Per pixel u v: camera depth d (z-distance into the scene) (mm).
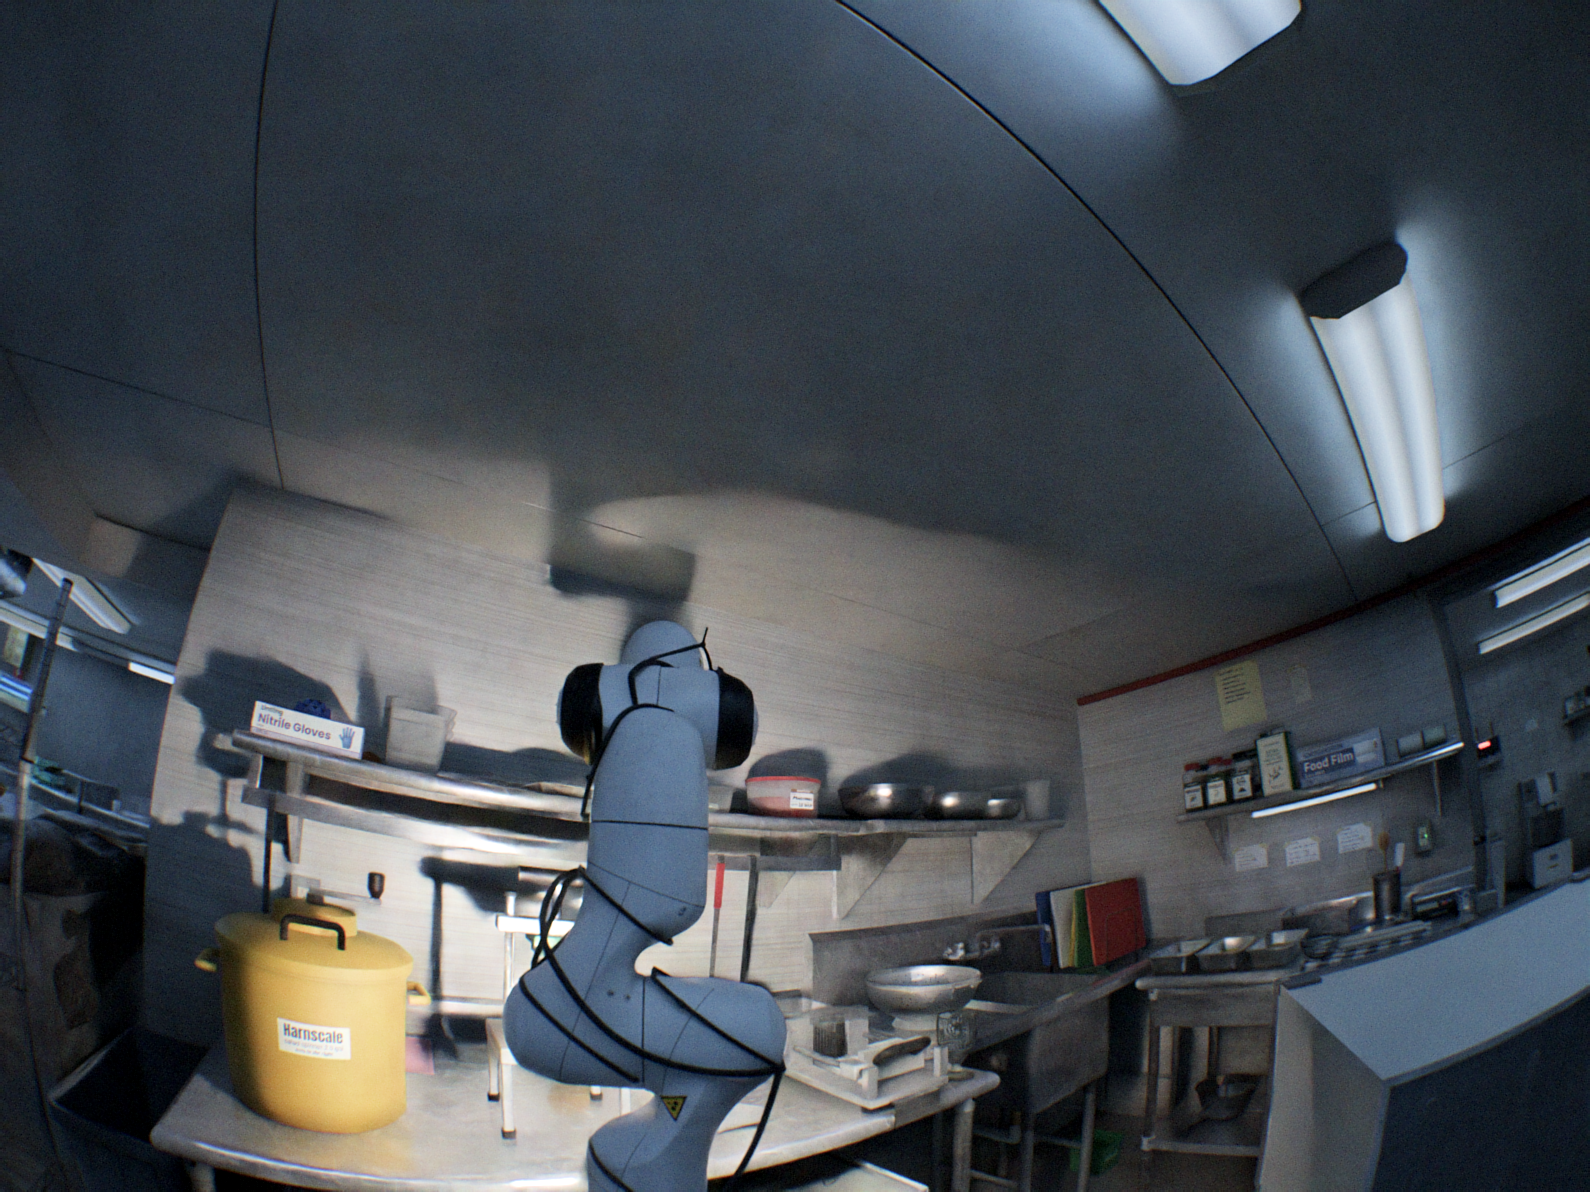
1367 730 1602
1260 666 2259
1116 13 416
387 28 428
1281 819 1996
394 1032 677
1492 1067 258
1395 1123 315
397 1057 668
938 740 2363
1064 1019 1541
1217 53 403
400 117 544
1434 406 843
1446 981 503
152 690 3584
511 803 1171
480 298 847
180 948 793
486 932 1268
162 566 1446
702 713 633
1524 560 1265
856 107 601
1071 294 843
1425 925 1109
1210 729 2394
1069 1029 1540
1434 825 1416
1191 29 388
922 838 2153
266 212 609
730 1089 426
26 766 425
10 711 2432
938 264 816
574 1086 948
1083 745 2944
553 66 528
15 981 266
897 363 1008
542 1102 840
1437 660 1566
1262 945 1538
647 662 658
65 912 474
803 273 841
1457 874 1253
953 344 962
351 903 1104
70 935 472
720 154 662
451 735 1393
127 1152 263
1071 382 1022
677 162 669
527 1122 743
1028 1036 1476
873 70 554
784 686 2034
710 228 767
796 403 1107
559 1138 707
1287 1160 574
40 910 393
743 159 670
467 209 696
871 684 2257
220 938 558
